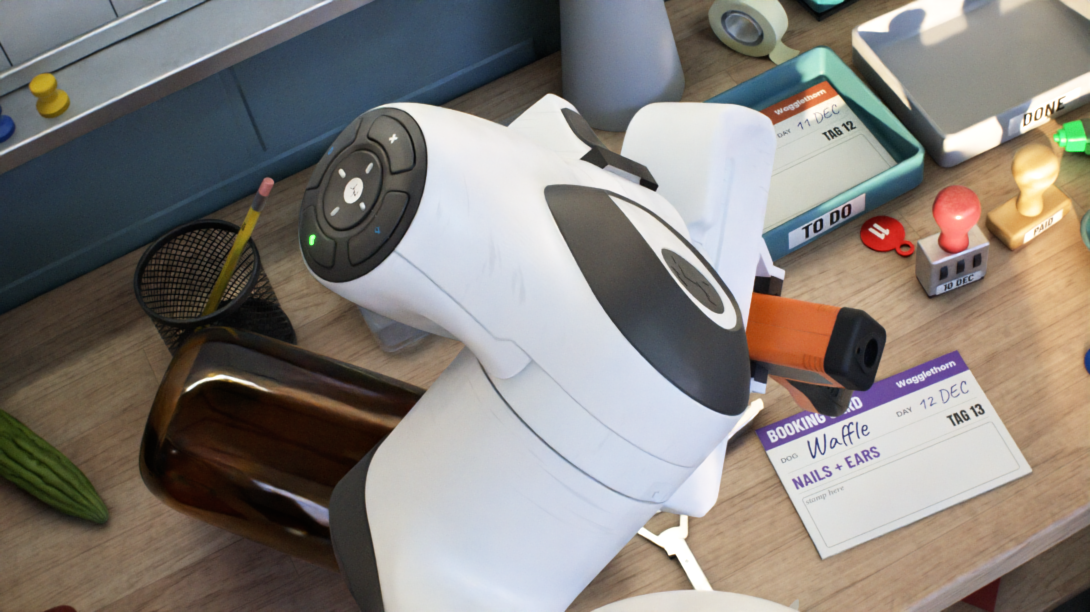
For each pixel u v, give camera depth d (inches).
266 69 44.84
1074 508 38.40
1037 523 38.31
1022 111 44.22
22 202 44.02
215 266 46.16
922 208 44.12
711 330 23.34
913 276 42.88
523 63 49.37
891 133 44.81
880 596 37.80
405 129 24.05
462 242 23.32
